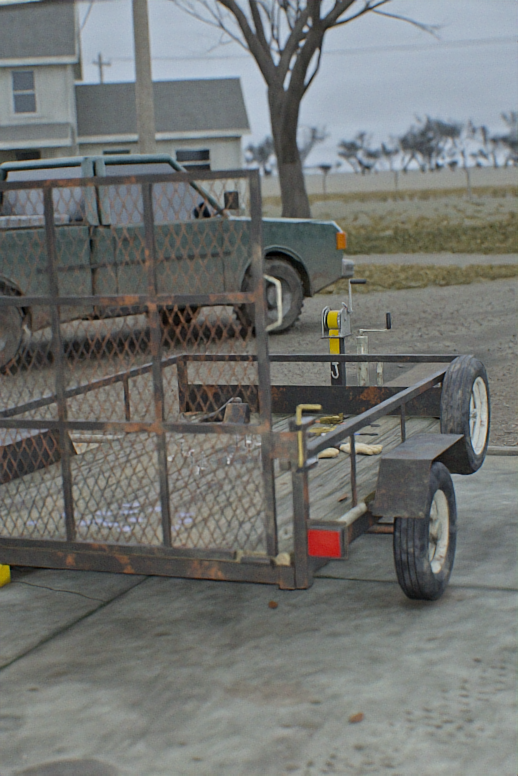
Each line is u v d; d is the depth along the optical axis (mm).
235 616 5168
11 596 5557
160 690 4445
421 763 3797
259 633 4962
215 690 4423
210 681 4506
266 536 4271
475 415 5988
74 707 4332
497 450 7841
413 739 3962
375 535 6232
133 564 4518
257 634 4952
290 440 4192
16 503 5180
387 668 4546
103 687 4495
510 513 6508
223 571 4398
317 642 4835
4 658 4818
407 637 4841
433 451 5096
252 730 4085
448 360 6502
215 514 4863
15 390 11343
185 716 4217
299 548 4287
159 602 5387
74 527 4546
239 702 4311
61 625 5158
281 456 4211
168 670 4626
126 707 4313
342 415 6532
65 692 4466
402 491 4940
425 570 5041
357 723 4100
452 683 4383
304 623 5049
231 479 5427
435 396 6583
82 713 4280
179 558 4455
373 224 39337
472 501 6781
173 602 5378
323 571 5704
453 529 5402
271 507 4250
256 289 4158
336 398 6772
